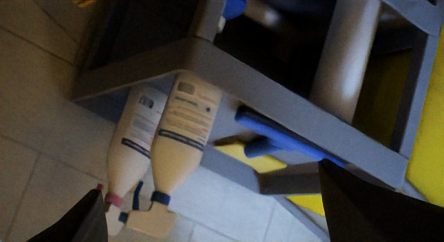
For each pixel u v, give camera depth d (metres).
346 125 1.504
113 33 1.726
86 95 1.619
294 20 1.898
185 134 1.426
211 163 1.868
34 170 1.678
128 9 1.842
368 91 1.814
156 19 1.881
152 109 1.598
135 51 1.841
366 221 0.165
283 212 2.032
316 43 1.987
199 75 1.331
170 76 1.528
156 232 1.387
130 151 1.560
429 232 0.150
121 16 1.741
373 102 1.783
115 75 1.540
